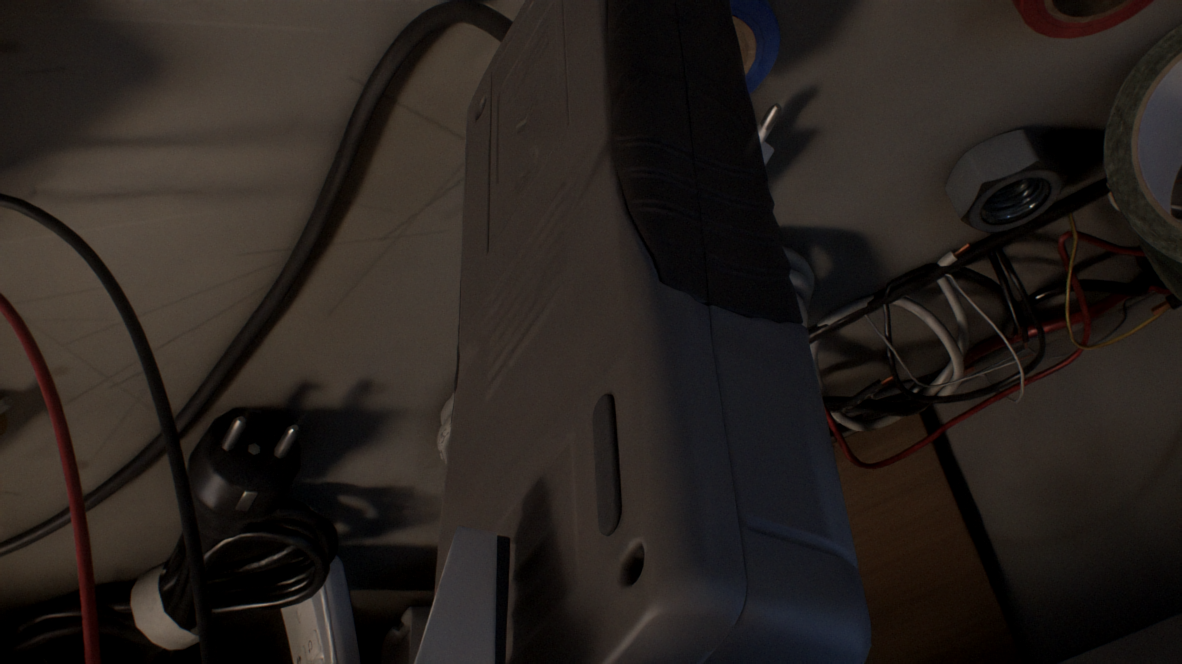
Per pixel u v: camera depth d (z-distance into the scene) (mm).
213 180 384
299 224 410
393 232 425
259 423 486
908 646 584
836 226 484
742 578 149
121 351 441
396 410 516
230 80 354
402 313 463
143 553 562
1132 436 579
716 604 147
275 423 490
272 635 668
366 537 601
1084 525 575
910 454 617
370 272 439
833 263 505
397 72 367
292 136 377
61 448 324
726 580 148
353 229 418
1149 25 431
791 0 381
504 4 356
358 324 462
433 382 505
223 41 342
